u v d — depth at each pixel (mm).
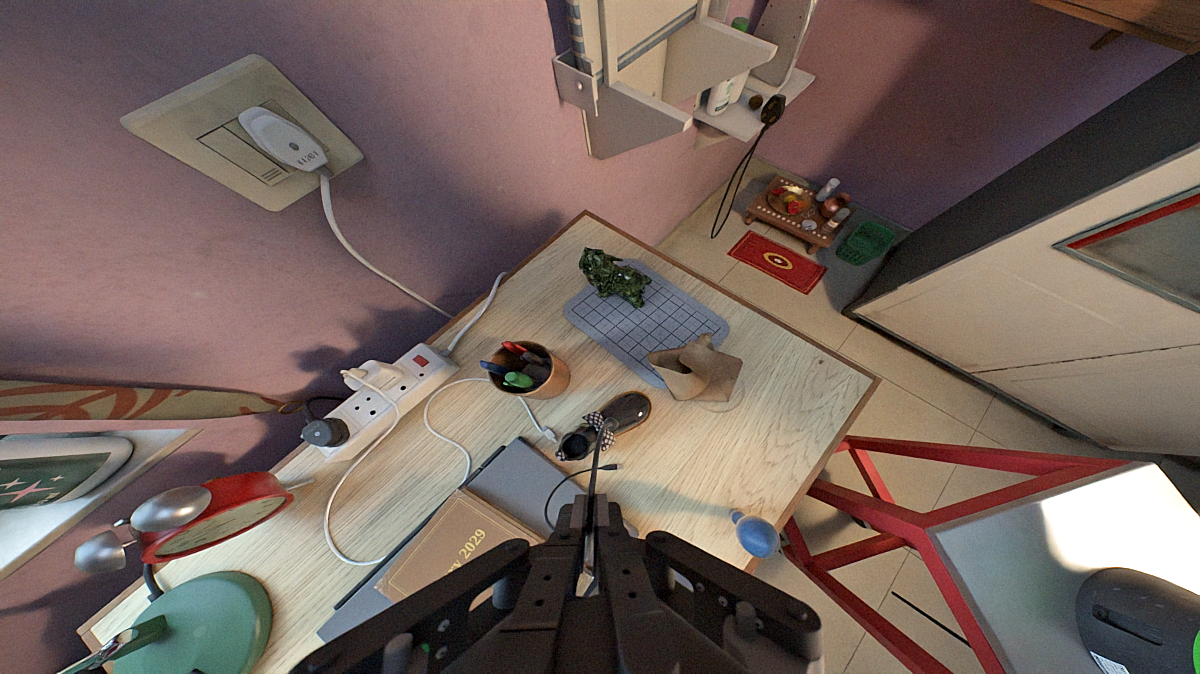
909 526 383
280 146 236
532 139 433
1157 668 278
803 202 1193
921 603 908
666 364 409
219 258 273
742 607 76
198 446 374
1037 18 674
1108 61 668
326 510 372
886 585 921
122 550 258
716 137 773
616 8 346
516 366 401
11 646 369
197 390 302
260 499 319
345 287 376
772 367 436
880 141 1024
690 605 97
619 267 418
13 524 322
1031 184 726
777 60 644
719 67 483
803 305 1211
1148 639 289
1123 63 660
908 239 1173
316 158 257
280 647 333
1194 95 508
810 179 1269
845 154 1117
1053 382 860
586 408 416
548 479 368
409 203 365
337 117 268
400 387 389
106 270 230
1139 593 307
